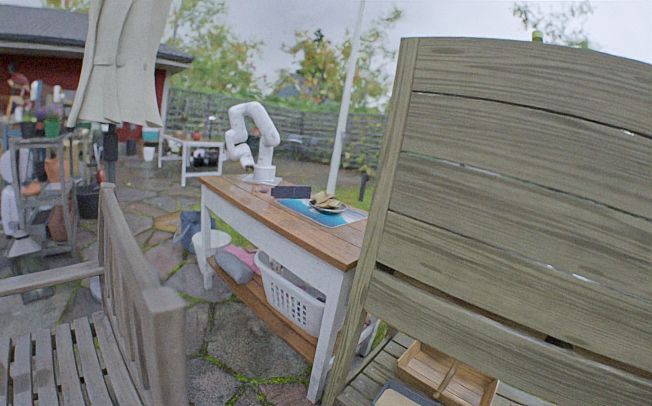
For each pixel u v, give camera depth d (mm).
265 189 1276
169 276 1490
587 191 281
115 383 406
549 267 327
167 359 242
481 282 405
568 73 278
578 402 258
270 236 914
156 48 1007
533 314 339
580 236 290
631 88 211
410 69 462
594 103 258
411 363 855
